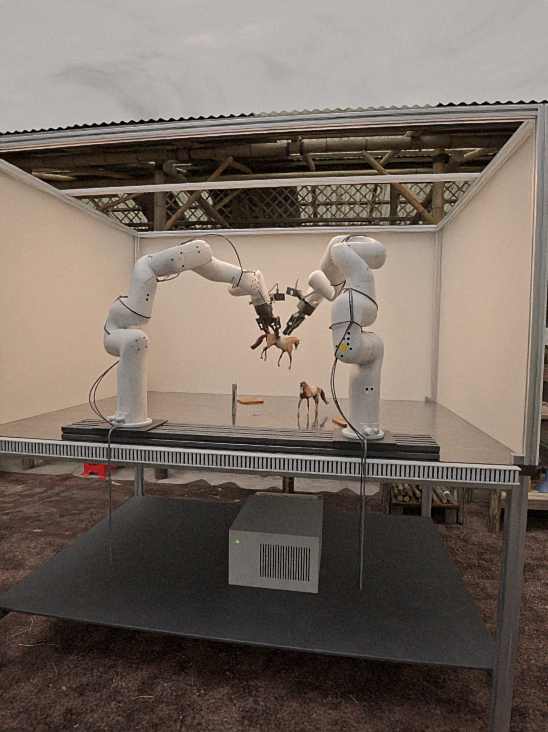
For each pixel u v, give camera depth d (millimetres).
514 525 1164
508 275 1361
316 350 2450
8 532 2565
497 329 1451
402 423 1715
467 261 1814
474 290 1712
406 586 1672
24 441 1334
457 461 1175
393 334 2380
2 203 1536
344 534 2128
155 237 2549
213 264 1555
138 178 6452
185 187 1775
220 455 1242
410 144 3206
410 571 1784
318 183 1709
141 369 1366
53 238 1826
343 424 1645
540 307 1115
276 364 2489
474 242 1721
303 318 1801
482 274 1617
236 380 2530
